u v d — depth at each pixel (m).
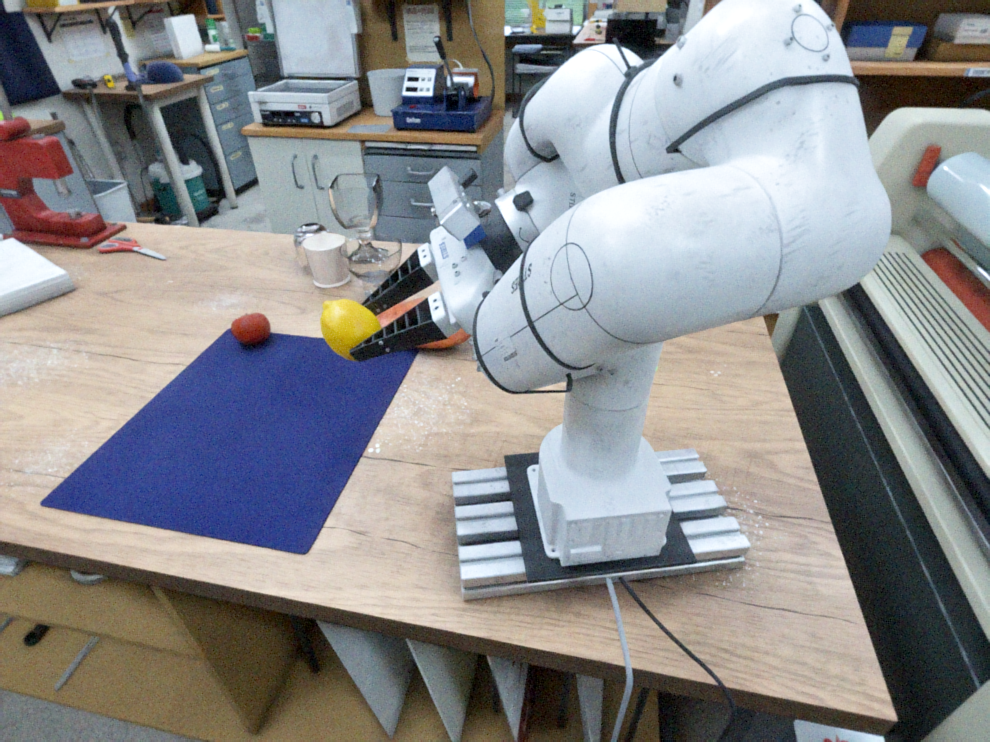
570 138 0.398
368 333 0.537
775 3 0.267
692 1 3.615
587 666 0.554
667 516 0.543
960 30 1.591
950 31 1.635
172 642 0.996
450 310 0.475
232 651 1.049
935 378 0.690
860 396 0.915
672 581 0.610
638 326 0.255
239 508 0.698
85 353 0.984
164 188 3.532
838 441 0.921
